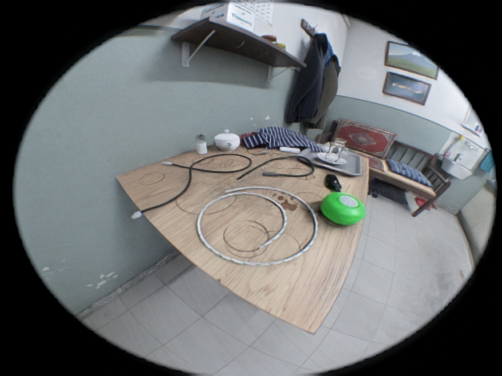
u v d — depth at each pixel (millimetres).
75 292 277
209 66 350
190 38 210
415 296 503
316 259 191
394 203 1407
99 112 222
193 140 510
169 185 324
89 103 189
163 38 184
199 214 249
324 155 523
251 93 573
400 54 659
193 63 307
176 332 404
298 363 281
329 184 358
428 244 873
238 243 211
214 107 486
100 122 239
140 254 560
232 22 171
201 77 363
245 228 236
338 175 424
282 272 173
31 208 153
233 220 250
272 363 291
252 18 184
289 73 661
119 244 447
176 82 321
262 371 245
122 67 184
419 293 512
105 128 258
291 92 801
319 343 379
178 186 323
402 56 665
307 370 231
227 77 430
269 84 614
